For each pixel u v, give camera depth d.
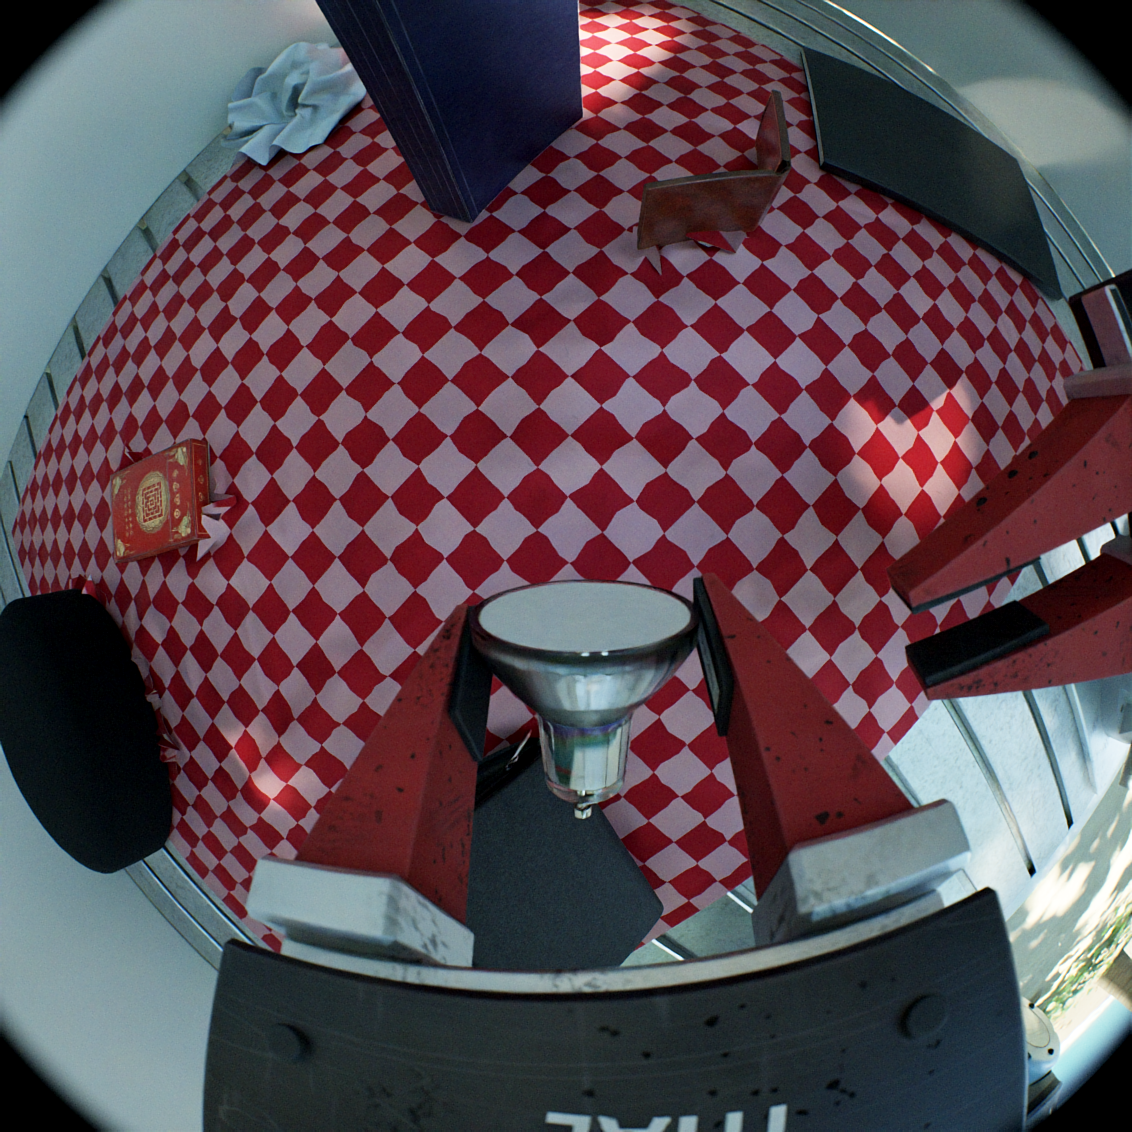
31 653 0.175
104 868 0.193
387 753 0.085
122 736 0.221
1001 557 0.068
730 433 0.233
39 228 0.150
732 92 0.218
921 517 0.228
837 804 0.062
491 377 0.238
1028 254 0.198
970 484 0.224
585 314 0.234
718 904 0.245
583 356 0.235
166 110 0.171
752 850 0.079
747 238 0.224
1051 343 0.211
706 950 0.248
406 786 0.078
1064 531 0.060
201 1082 0.149
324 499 0.246
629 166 0.227
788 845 0.059
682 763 0.242
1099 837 0.916
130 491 0.236
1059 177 0.173
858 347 0.225
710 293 0.229
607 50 0.220
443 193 0.208
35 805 0.180
